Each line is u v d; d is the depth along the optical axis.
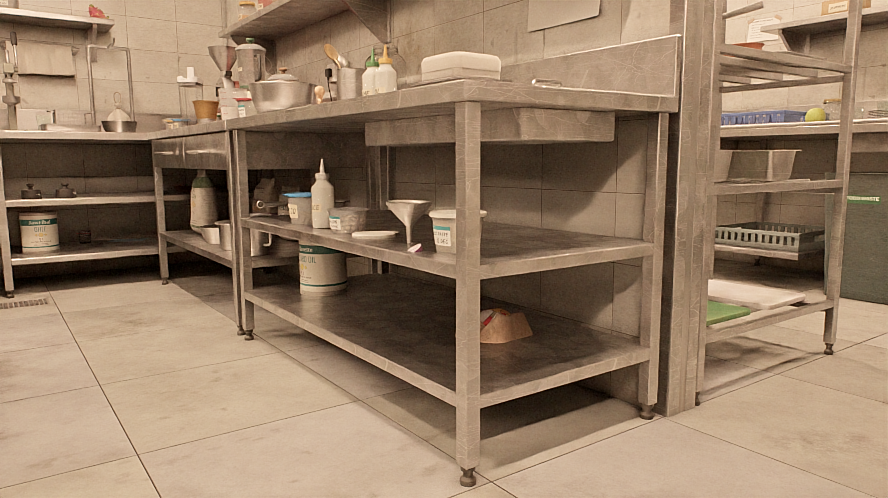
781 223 3.960
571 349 1.704
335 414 1.789
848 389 1.961
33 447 1.593
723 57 1.939
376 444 1.600
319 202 2.049
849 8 2.155
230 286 3.611
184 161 3.050
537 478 1.425
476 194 1.310
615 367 1.631
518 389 1.441
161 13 4.193
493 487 1.387
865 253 3.120
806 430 1.668
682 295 1.732
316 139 2.724
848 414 1.771
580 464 1.490
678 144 1.657
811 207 3.973
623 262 1.834
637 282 1.800
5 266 3.297
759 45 2.216
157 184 3.590
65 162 3.972
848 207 3.156
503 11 2.154
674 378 1.752
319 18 3.200
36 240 3.482
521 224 2.169
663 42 1.635
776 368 2.160
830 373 2.107
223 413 1.800
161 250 3.639
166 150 3.316
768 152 2.083
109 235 4.157
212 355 2.336
